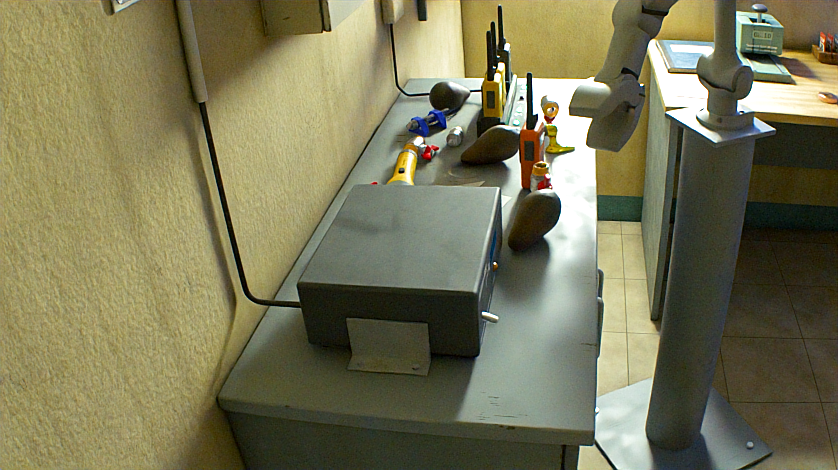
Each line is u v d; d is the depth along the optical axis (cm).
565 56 252.0
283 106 103.4
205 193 82.3
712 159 136.7
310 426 85.8
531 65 256.5
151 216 71.2
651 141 244.3
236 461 91.7
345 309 86.5
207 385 84.0
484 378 84.7
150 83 69.2
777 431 181.8
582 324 91.6
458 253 88.8
